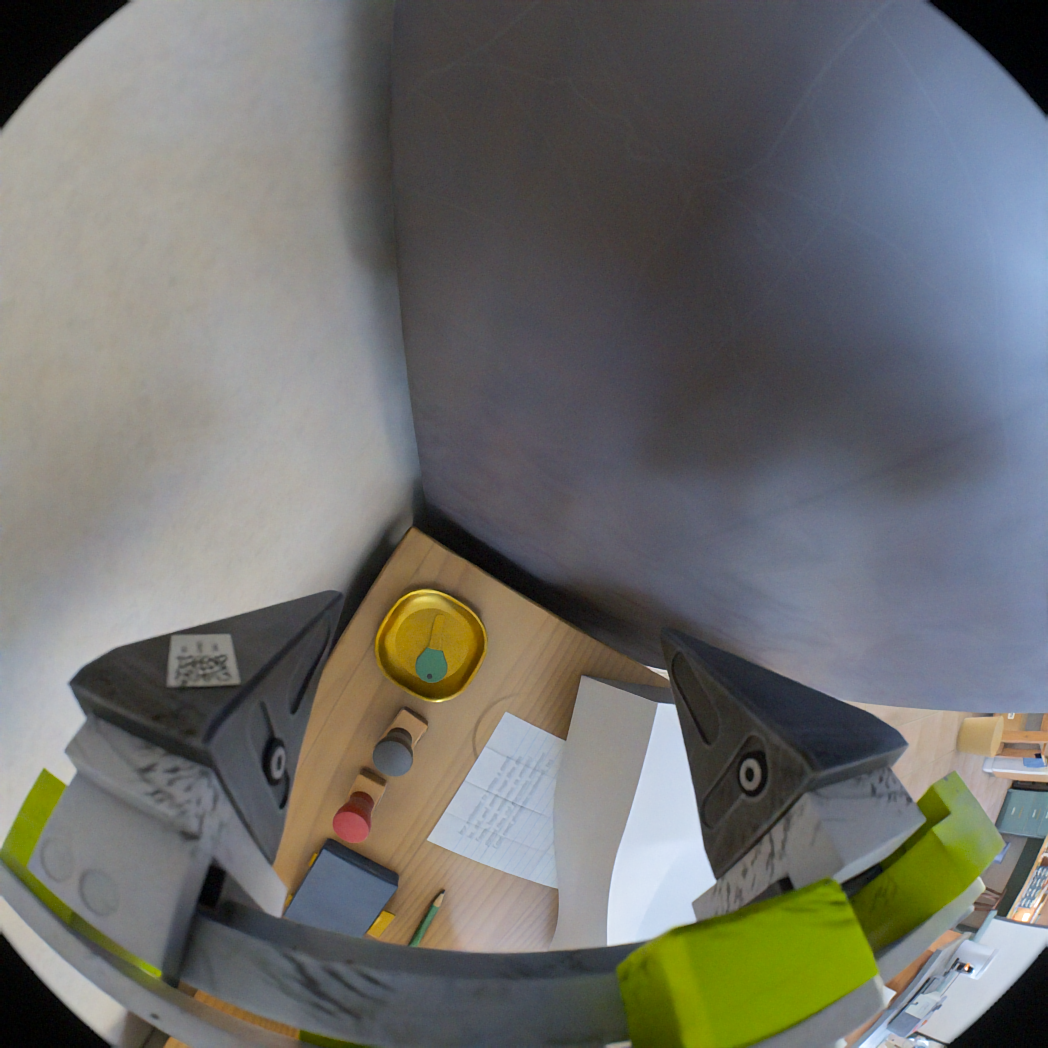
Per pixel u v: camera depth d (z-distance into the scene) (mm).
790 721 57
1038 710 68
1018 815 1266
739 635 200
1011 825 1279
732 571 143
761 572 131
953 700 113
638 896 185
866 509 77
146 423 67
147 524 82
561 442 132
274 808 50
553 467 151
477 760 294
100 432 54
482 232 70
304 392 126
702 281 58
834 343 52
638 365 84
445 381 135
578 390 104
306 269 88
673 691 91
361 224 94
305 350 112
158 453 75
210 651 51
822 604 124
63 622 58
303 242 80
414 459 306
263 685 51
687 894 188
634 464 120
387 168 84
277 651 59
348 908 228
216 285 64
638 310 71
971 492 51
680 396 85
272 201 61
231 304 73
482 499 232
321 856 236
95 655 73
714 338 67
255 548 150
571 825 250
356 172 76
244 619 66
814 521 92
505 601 322
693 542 142
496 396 127
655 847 184
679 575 175
